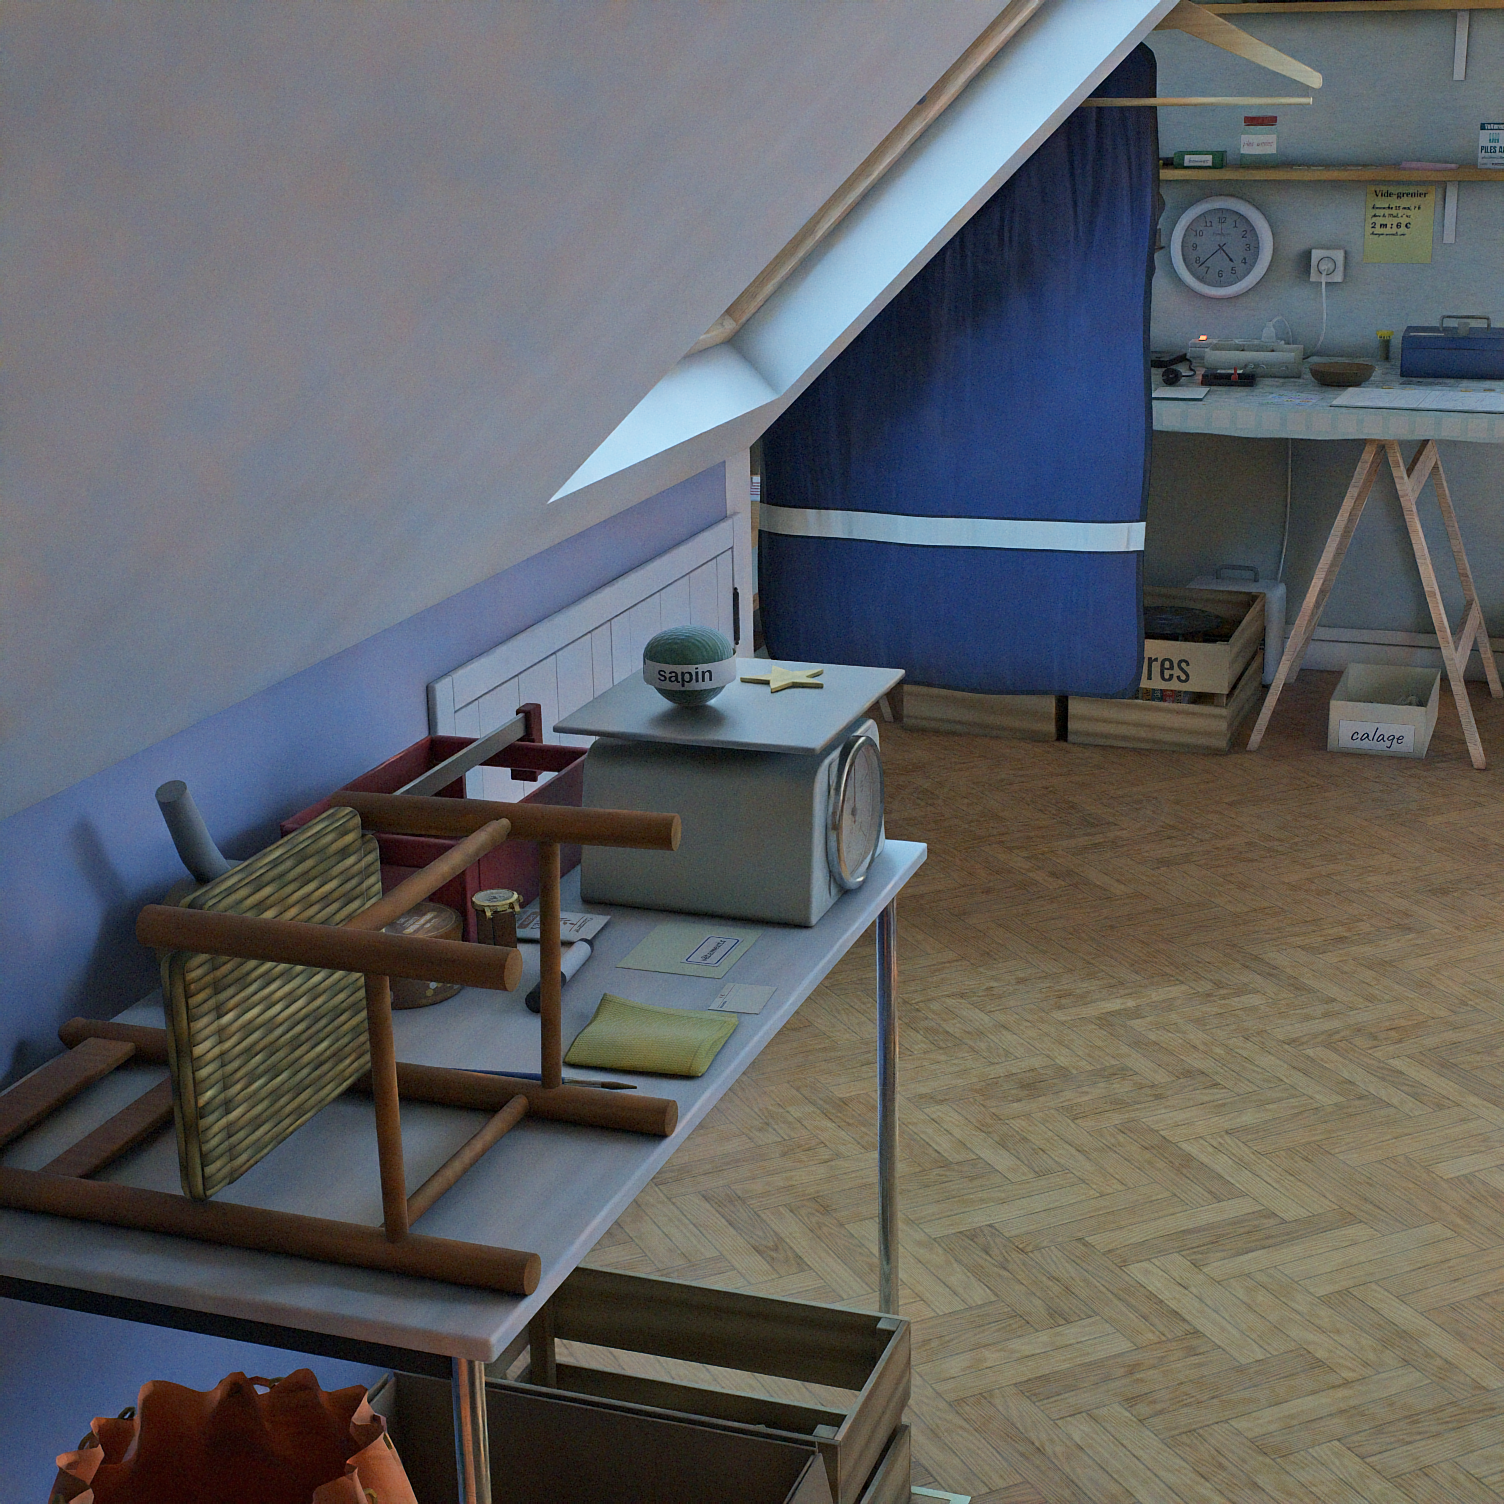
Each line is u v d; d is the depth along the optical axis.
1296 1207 3.236
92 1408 2.168
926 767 5.127
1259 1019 3.832
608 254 1.966
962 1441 2.727
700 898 2.289
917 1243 3.163
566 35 1.448
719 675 2.277
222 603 1.943
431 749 2.520
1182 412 4.960
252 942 1.603
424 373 1.835
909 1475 2.608
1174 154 5.440
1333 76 5.420
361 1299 1.626
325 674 2.453
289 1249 1.673
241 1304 1.634
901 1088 3.616
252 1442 1.477
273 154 1.253
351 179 1.371
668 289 2.249
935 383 3.495
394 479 2.042
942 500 3.541
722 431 3.235
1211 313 5.658
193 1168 1.680
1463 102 5.344
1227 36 3.205
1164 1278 3.064
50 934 2.052
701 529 3.413
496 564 2.755
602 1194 1.763
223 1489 1.499
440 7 1.261
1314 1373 2.846
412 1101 1.920
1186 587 5.670
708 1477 2.316
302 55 1.178
